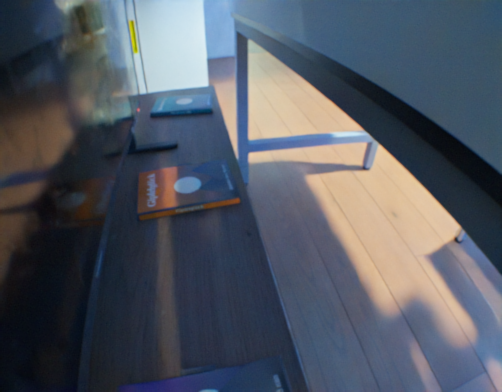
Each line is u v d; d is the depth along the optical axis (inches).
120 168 19.76
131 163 25.26
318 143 52.21
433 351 30.01
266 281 16.01
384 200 51.91
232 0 33.10
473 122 6.35
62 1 10.15
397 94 9.20
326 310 35.50
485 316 32.61
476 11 5.22
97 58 15.54
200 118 32.16
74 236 11.07
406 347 30.85
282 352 12.88
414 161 9.81
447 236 44.59
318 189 54.33
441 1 6.18
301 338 32.72
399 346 31.05
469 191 7.48
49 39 9.34
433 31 6.85
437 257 41.25
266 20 21.66
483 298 34.83
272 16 20.10
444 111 7.29
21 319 6.52
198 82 71.82
